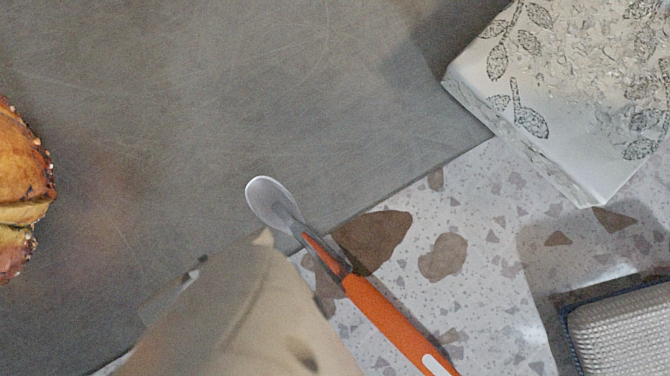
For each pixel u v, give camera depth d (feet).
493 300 0.679
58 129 0.765
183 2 0.787
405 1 0.764
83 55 0.783
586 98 0.626
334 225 0.713
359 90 0.744
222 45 0.771
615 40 0.637
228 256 0.269
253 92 0.755
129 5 0.793
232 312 0.172
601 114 0.621
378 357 0.676
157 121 0.757
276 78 0.756
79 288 0.721
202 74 0.765
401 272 0.693
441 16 0.756
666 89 0.621
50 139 0.763
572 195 0.663
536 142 0.625
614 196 0.692
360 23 0.762
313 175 0.727
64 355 0.707
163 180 0.741
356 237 0.705
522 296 0.677
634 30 0.637
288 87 0.752
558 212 0.693
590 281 0.675
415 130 0.729
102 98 0.769
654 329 0.592
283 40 0.766
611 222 0.686
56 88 0.777
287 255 0.710
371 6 0.766
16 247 0.628
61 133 0.763
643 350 0.589
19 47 0.793
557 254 0.684
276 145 0.738
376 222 0.707
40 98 0.775
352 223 0.709
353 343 0.681
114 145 0.755
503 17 0.656
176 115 0.756
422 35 0.753
